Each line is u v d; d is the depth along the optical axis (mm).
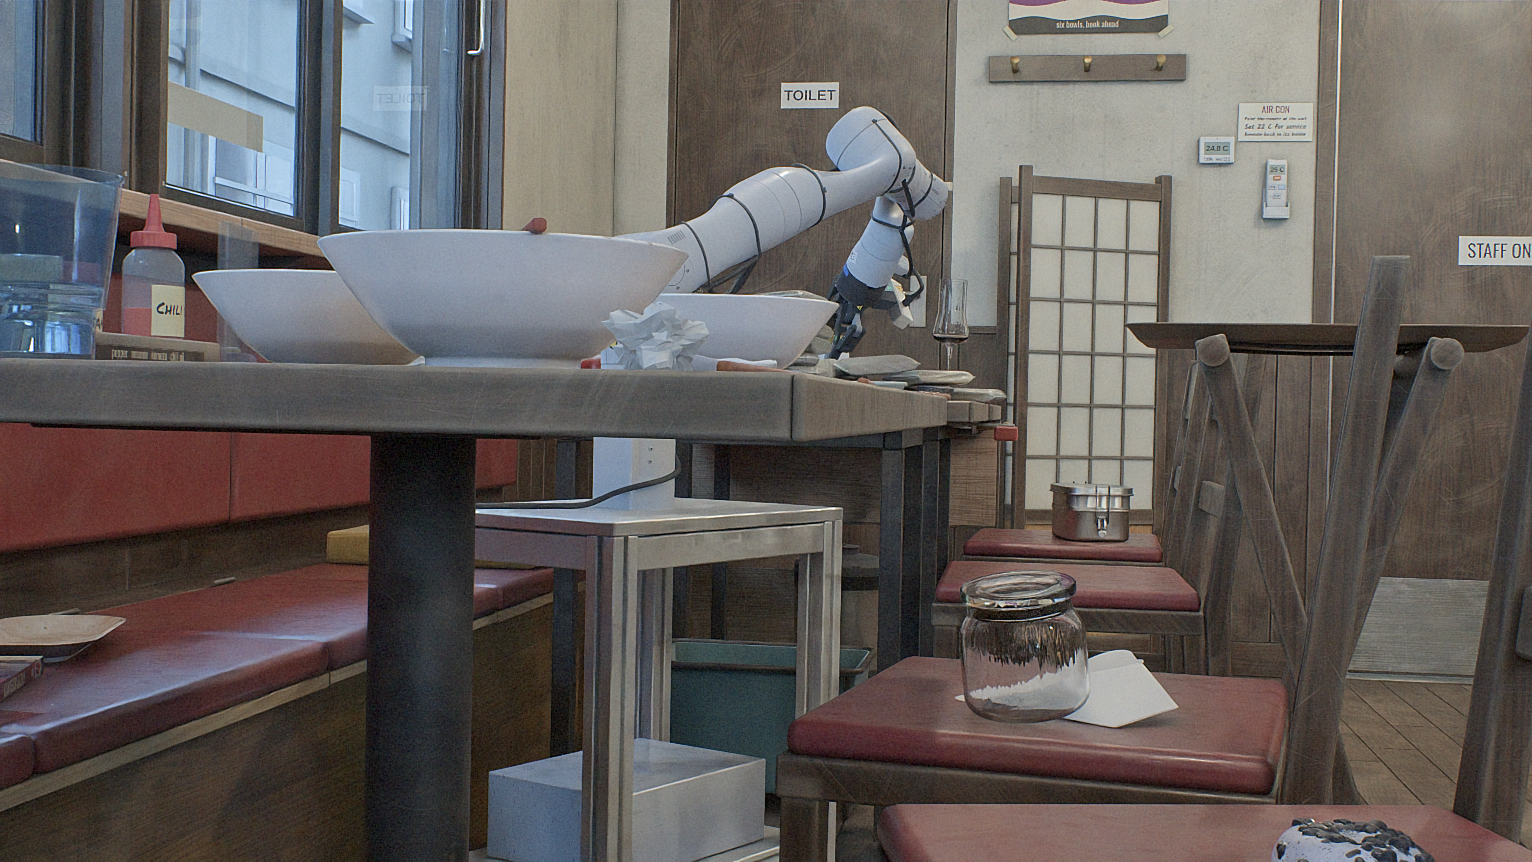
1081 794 1254
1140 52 4609
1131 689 1383
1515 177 4520
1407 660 4574
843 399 830
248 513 2539
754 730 2897
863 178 2238
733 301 1341
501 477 3715
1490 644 1084
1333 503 1201
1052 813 1037
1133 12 4605
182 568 2420
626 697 1833
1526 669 1070
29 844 1314
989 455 3661
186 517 2355
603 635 1818
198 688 1543
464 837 1247
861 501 3705
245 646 1760
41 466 2012
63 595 2128
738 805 2093
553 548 1862
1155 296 4532
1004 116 4668
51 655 1617
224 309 1231
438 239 881
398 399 731
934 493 3190
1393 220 4569
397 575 1217
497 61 3741
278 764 1741
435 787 1223
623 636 1833
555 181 4272
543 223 870
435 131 3773
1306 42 4541
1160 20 4594
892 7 4712
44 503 2020
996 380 4632
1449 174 4546
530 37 4041
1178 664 3136
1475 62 4532
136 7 2292
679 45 4807
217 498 2442
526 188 4038
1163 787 1241
